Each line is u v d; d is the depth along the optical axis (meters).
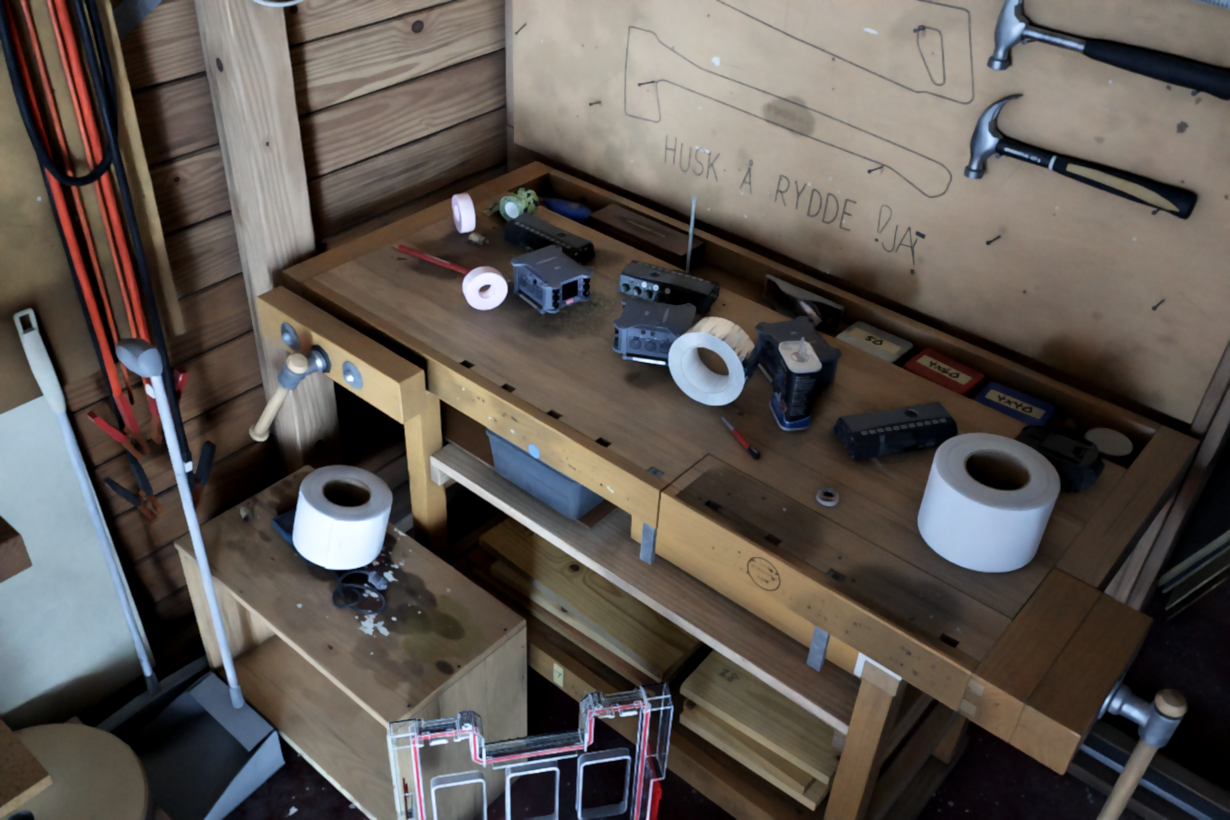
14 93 1.437
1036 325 1.765
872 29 1.726
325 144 2.046
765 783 1.769
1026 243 1.715
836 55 1.786
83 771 1.867
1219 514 2.494
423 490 1.969
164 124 1.780
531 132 2.334
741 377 1.602
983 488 1.367
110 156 1.581
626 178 2.212
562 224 2.098
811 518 1.470
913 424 1.583
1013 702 1.250
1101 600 1.372
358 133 2.094
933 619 1.335
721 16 1.897
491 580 2.081
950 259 1.814
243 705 2.058
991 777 2.111
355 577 1.892
